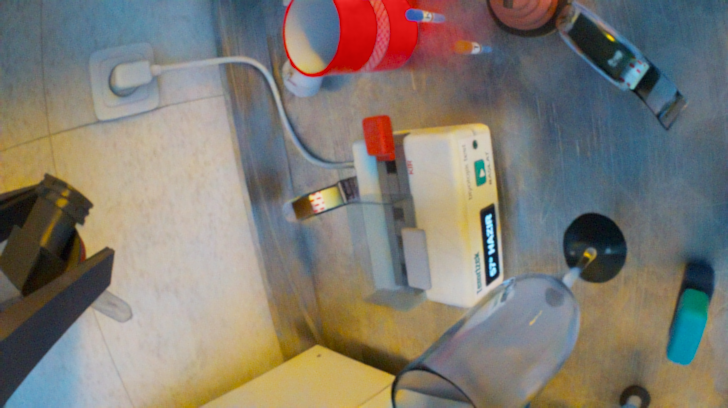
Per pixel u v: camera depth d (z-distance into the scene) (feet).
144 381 1.504
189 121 1.606
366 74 1.408
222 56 1.617
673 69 0.720
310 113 1.676
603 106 0.885
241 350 1.824
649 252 0.886
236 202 1.782
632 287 0.941
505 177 1.151
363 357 1.889
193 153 1.631
